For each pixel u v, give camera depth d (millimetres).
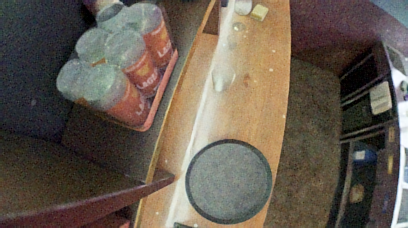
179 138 591
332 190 1338
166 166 565
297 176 1397
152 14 219
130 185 247
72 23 267
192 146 583
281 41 707
